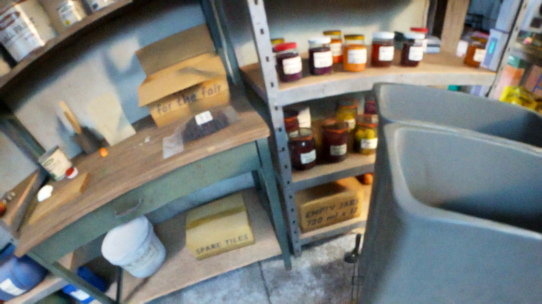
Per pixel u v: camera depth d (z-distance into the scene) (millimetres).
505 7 680
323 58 525
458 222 260
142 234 1059
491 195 417
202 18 585
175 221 1404
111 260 1054
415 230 327
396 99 501
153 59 650
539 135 360
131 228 1109
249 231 1109
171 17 553
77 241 735
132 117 856
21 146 713
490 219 472
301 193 1086
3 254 1014
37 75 538
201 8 551
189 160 606
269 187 798
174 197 727
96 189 635
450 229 275
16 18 287
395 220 371
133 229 1101
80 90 667
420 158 412
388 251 431
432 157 400
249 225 1103
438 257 357
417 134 368
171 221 1412
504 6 681
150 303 1397
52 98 639
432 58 607
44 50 376
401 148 404
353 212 1150
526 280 317
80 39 506
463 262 343
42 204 691
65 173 729
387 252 438
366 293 695
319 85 566
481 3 2242
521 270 301
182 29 604
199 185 716
